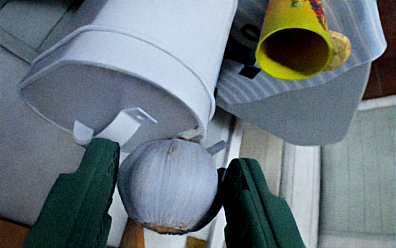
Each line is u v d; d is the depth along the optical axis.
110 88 0.201
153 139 0.289
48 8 0.431
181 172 0.088
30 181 0.382
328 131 0.594
